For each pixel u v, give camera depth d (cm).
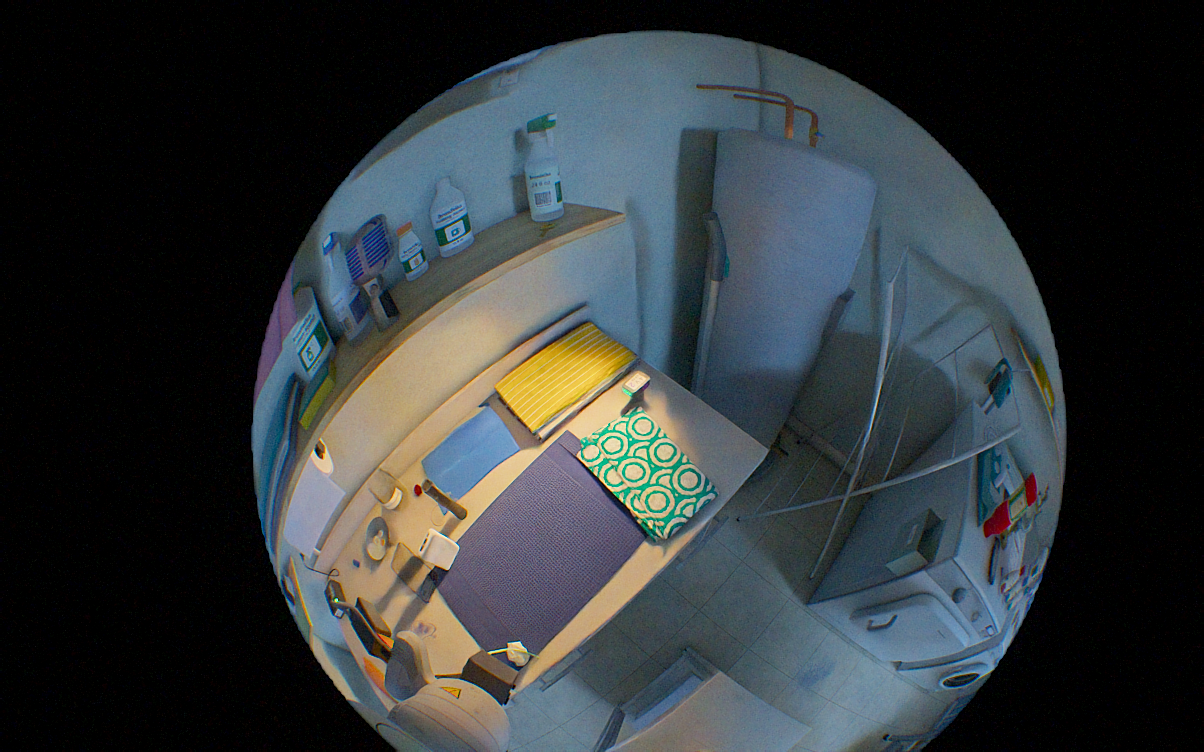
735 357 100.1
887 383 112.8
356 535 50.4
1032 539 32.4
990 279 39.0
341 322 23.6
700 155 68.8
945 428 96.5
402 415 57.0
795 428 175.3
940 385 89.4
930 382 93.3
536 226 43.2
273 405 14.4
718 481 63.0
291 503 19.2
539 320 75.8
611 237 73.9
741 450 66.8
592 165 52.2
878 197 61.3
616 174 58.6
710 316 74.3
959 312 63.9
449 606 46.6
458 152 26.6
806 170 43.0
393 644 12.0
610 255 78.3
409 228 29.6
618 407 72.2
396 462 58.0
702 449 66.8
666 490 60.0
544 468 63.5
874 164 49.8
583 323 84.0
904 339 93.8
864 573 92.4
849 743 70.8
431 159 22.8
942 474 75.3
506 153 35.4
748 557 140.4
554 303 75.8
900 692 83.8
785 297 74.9
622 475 61.3
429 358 56.0
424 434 62.2
